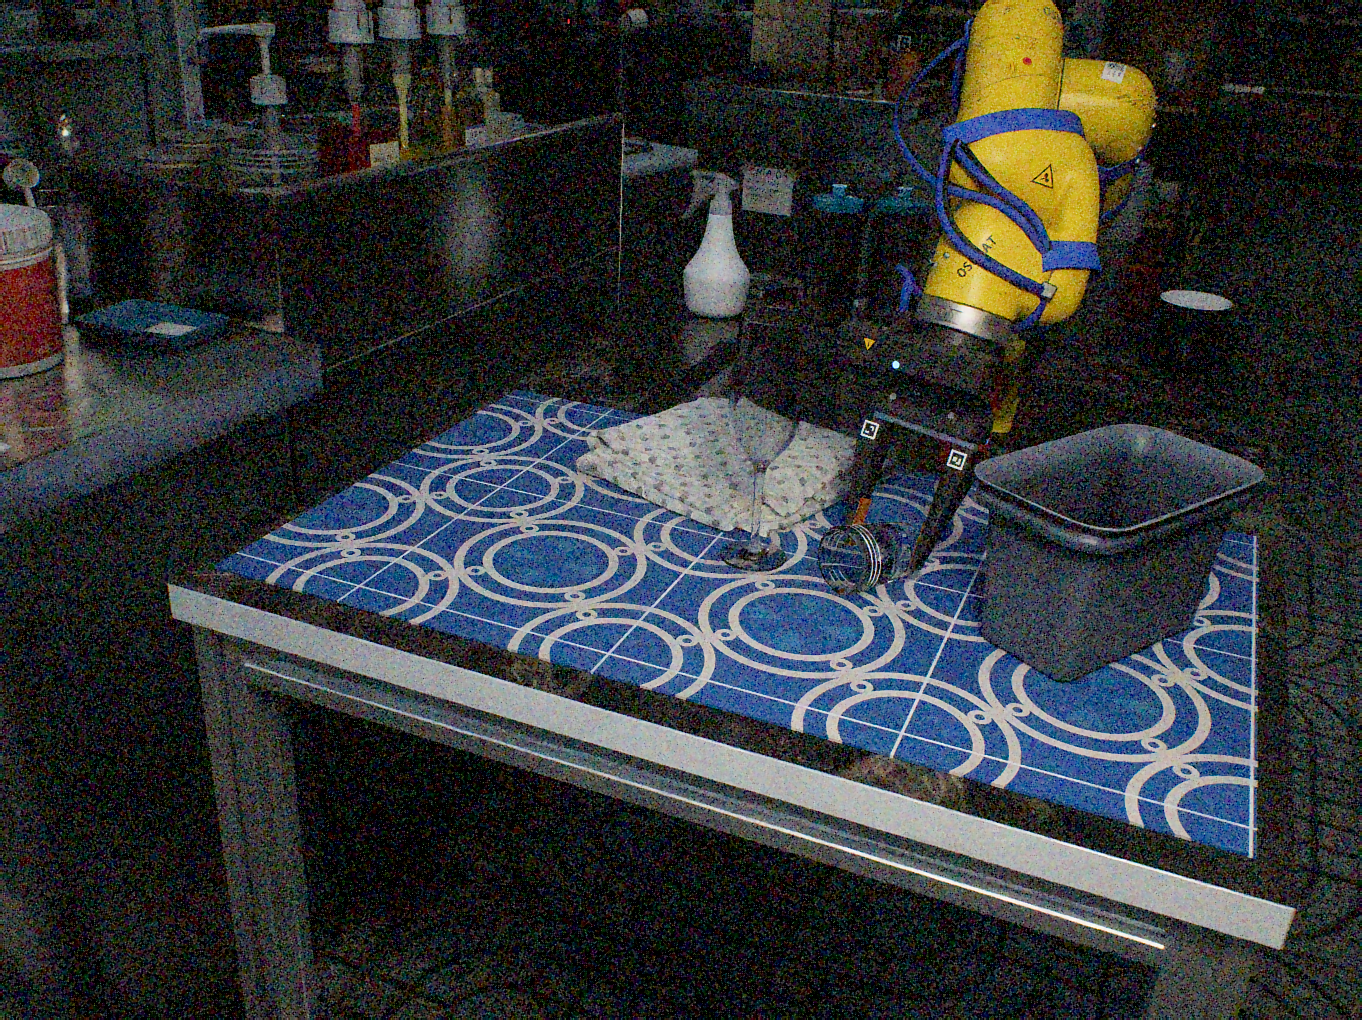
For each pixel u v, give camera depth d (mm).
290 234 1234
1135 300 4238
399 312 1426
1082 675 927
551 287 1732
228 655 1019
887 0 8794
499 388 1663
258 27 1483
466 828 1871
